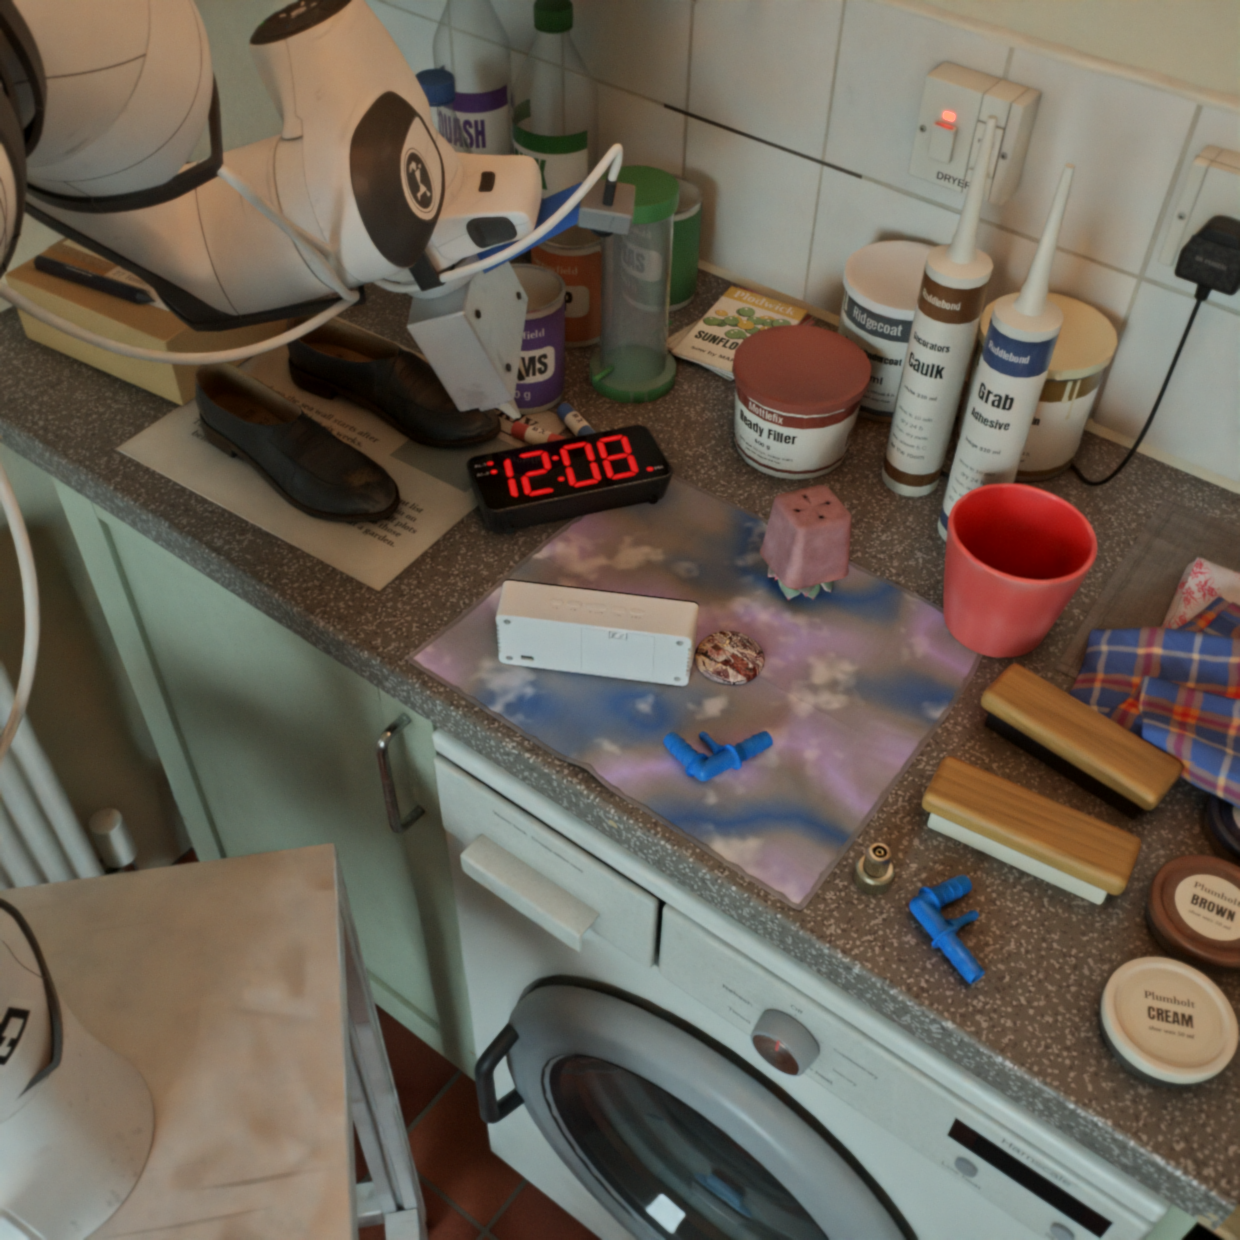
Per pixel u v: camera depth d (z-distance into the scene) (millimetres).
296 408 1116
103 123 540
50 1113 752
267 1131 863
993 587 940
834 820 900
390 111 782
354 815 1307
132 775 1765
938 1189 955
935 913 835
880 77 1127
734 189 1290
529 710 961
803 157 1220
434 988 1443
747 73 1205
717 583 1054
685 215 1241
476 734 961
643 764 929
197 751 1494
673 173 1325
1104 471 1159
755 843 886
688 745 925
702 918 930
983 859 882
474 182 888
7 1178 749
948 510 1074
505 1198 1611
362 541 1078
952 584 980
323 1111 872
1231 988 821
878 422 1200
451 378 959
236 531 1085
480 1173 1631
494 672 985
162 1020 914
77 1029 785
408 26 1431
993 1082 806
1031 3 1021
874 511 1117
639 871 950
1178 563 1080
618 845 961
